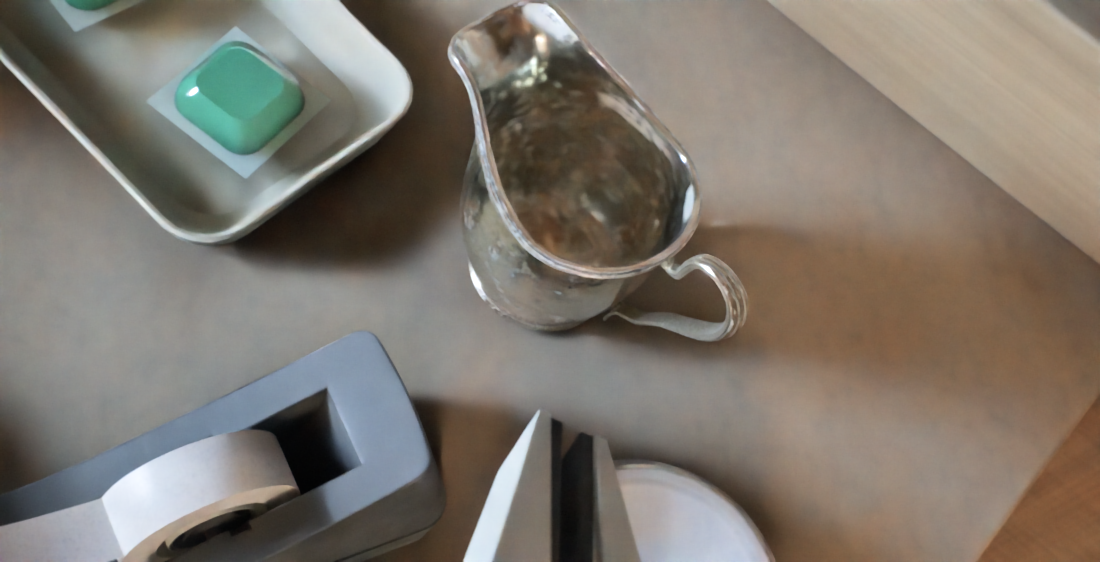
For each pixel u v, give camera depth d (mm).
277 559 421
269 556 418
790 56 596
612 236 530
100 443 469
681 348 526
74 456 466
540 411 177
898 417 532
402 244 522
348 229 521
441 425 495
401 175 535
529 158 520
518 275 465
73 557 403
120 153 510
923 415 534
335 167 510
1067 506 738
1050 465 725
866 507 514
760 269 548
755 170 567
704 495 466
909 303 555
